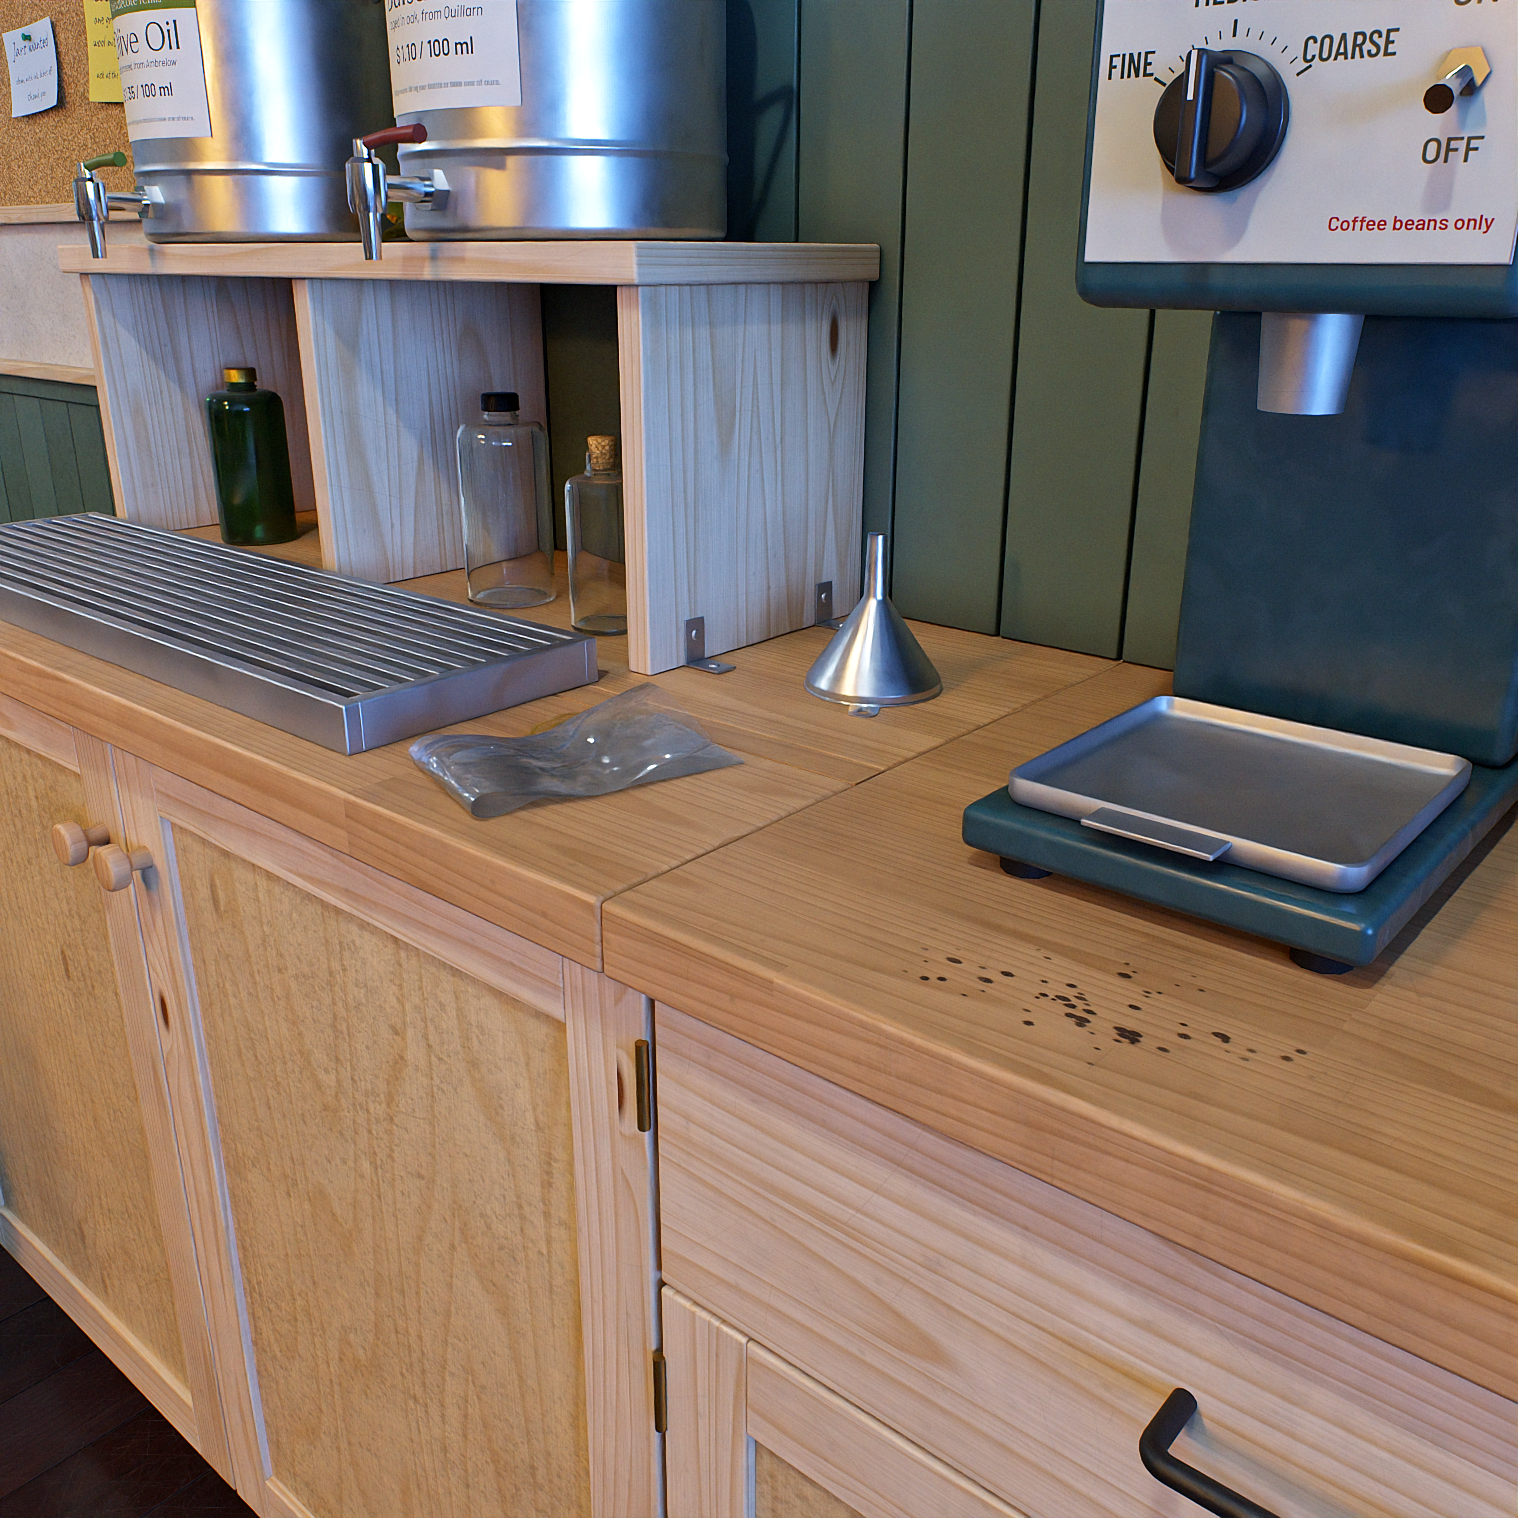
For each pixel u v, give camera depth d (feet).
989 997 1.778
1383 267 1.722
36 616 3.427
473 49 2.962
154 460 4.646
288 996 3.080
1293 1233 1.417
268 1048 3.220
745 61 3.491
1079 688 3.052
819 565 3.515
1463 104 1.617
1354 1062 1.637
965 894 2.065
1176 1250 1.639
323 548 3.873
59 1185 4.567
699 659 3.232
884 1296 1.999
